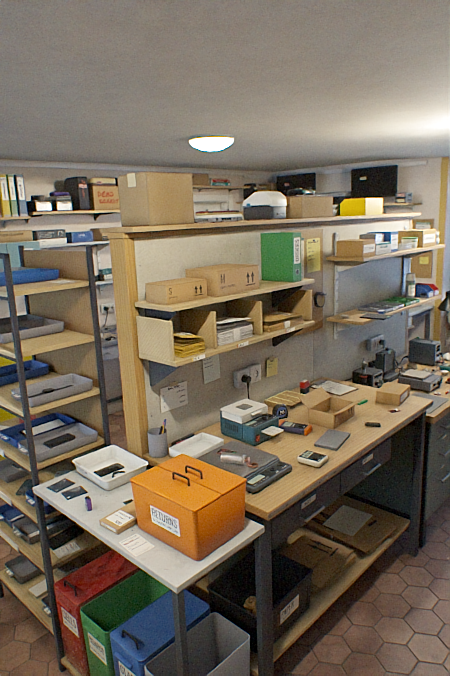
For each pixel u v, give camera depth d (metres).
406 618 2.376
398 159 5.283
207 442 2.223
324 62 1.803
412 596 2.512
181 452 2.138
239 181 5.995
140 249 2.003
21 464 2.069
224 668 1.684
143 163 4.814
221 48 1.610
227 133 3.278
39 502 1.984
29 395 2.143
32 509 2.144
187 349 1.967
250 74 1.923
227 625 1.855
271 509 1.699
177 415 2.258
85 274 2.123
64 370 2.405
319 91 2.235
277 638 2.048
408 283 3.514
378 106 2.601
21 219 4.201
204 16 1.345
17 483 2.366
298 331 2.543
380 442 2.228
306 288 2.814
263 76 1.958
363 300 3.321
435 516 3.164
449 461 2.981
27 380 2.365
